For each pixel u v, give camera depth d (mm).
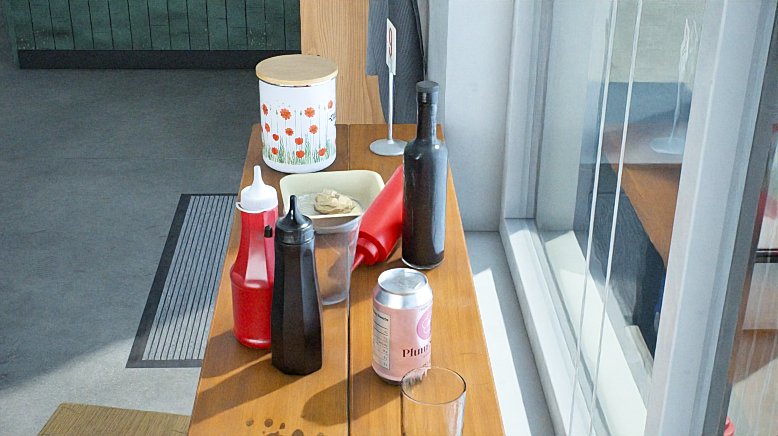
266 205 1212
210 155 4364
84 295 3375
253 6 5173
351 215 1512
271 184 1695
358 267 1459
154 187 4087
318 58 1742
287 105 1669
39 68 5284
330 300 1382
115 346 3121
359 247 1435
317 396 1198
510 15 1856
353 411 1174
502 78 1906
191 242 3683
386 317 1173
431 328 1206
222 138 4525
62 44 5228
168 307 3306
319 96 1675
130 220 3839
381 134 1884
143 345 3119
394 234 1451
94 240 3701
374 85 3948
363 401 1190
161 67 5300
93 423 1605
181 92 5016
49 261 3567
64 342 3138
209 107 4847
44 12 5155
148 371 3011
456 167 1981
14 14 5155
